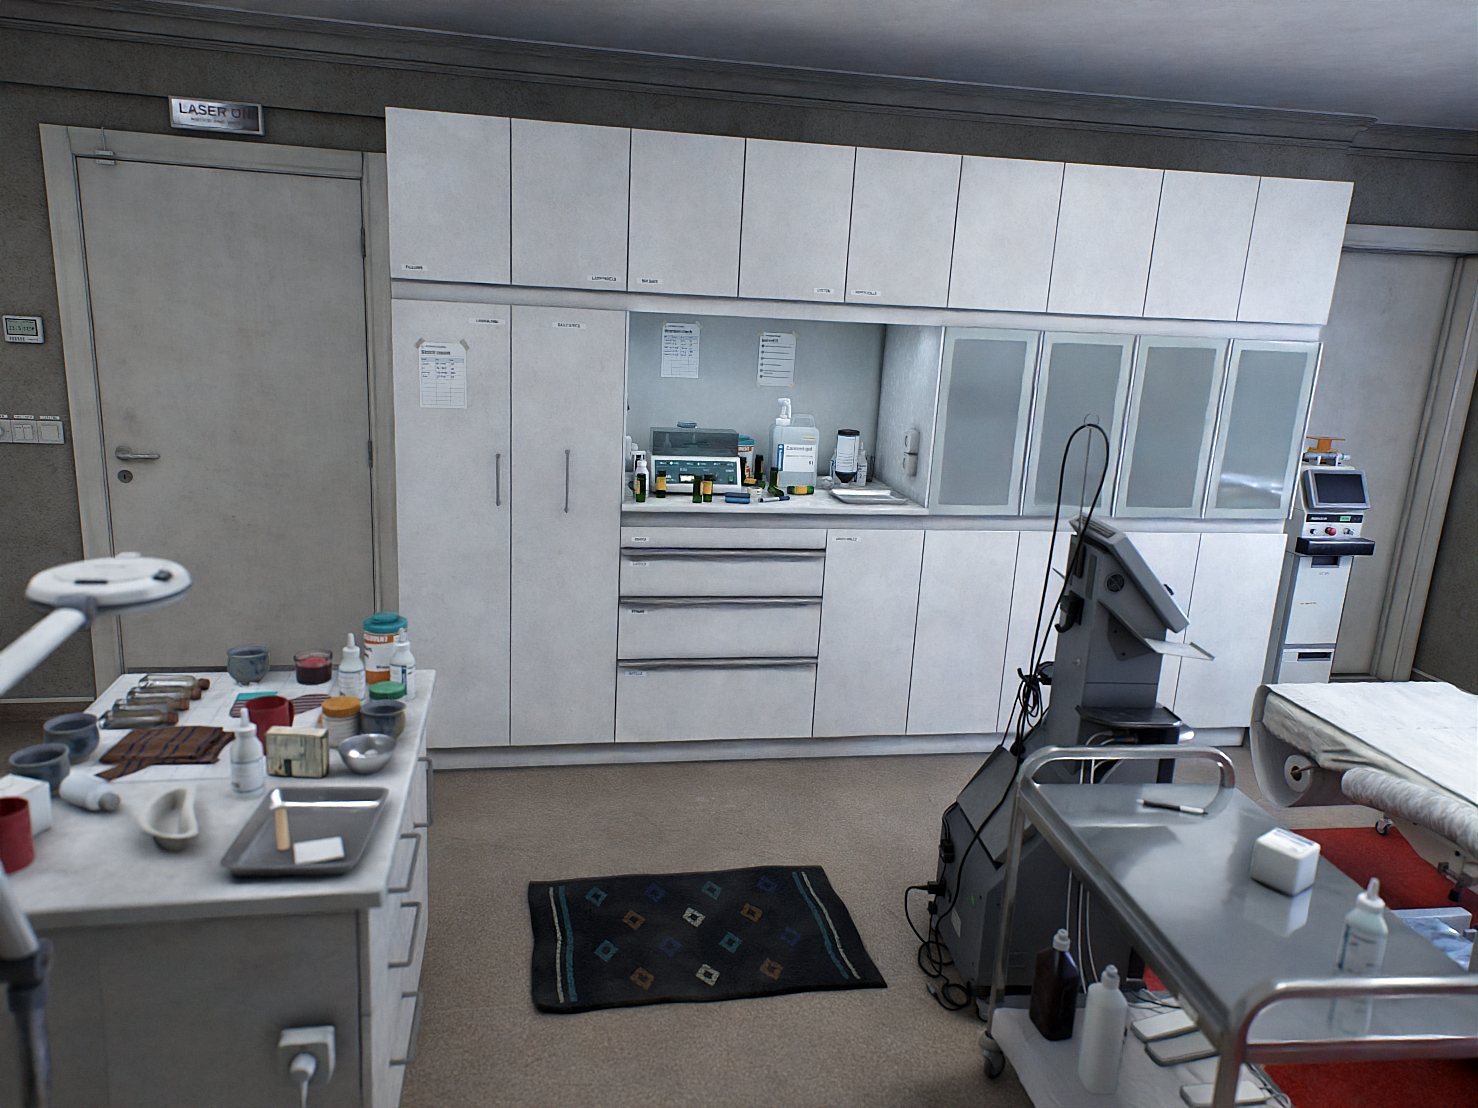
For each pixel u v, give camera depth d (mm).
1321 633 4484
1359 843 3781
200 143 3800
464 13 3480
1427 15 2960
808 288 3692
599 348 3612
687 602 3855
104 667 4175
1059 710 2787
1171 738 2590
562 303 3585
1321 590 4433
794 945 2997
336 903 1731
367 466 4182
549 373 3602
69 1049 1729
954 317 3845
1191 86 4021
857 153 3612
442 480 3623
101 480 4014
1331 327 5035
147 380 3969
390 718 2220
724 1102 2425
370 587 4298
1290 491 4229
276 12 3651
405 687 2476
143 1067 1759
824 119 4156
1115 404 4004
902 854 3518
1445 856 2652
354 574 4274
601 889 3211
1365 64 3560
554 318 3561
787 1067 2542
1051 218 3789
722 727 4032
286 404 4074
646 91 4009
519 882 3239
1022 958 2700
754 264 3638
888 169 3644
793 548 3912
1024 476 4008
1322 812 3996
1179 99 4284
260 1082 1804
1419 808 2516
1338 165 4589
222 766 2122
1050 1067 2266
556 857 3386
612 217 3518
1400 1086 2616
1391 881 3544
